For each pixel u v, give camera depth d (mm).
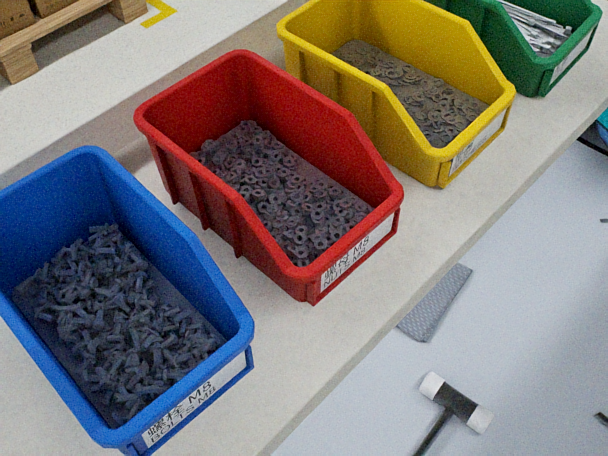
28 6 2384
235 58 466
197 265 368
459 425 793
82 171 414
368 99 461
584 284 917
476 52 487
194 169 394
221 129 495
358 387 827
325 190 452
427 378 801
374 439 784
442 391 792
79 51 2575
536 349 855
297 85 441
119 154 508
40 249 424
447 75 518
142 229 412
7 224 395
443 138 475
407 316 882
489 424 793
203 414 373
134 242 443
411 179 485
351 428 794
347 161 444
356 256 423
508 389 821
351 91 469
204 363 347
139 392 349
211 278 362
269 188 458
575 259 945
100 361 389
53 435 367
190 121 466
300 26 503
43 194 402
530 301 902
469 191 476
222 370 361
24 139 2262
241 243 427
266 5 2750
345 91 474
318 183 453
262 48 577
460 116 497
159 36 2627
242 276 433
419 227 456
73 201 421
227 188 382
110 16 2724
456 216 461
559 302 900
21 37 2389
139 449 345
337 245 395
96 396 375
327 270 399
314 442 784
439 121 489
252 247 416
